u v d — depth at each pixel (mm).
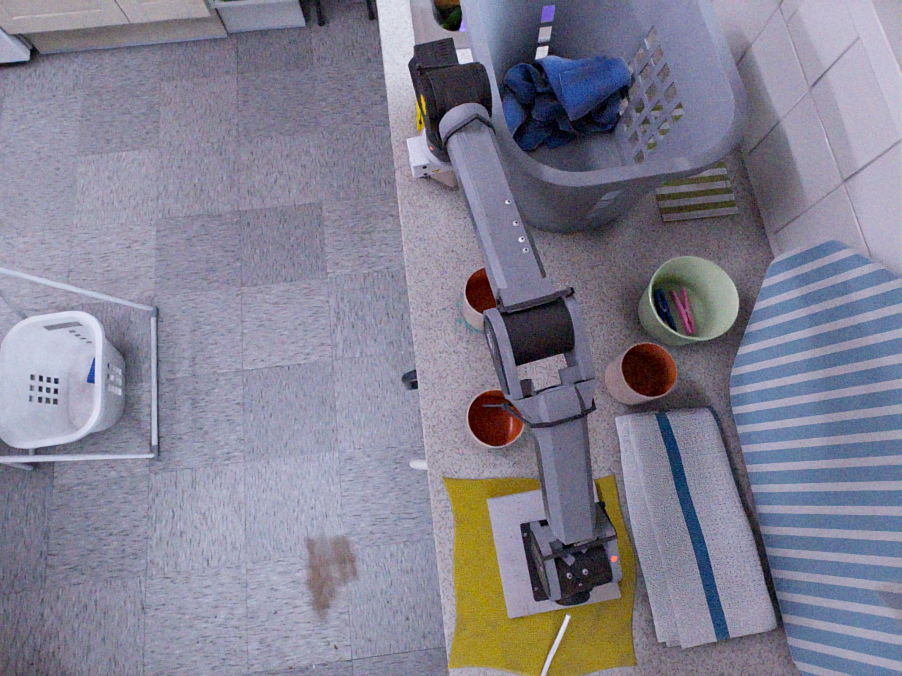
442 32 929
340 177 1884
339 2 2095
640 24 762
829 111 689
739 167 862
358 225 1834
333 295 1764
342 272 1786
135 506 1581
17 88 1979
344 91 1982
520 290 460
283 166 1895
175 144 1917
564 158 860
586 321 790
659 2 718
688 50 675
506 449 739
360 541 1557
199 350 1711
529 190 683
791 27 738
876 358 591
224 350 1711
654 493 702
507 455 737
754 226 833
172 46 2034
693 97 677
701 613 664
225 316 1742
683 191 847
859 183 656
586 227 815
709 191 847
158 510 1578
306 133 1932
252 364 1699
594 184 582
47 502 1583
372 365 1700
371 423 1650
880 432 586
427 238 825
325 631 1493
